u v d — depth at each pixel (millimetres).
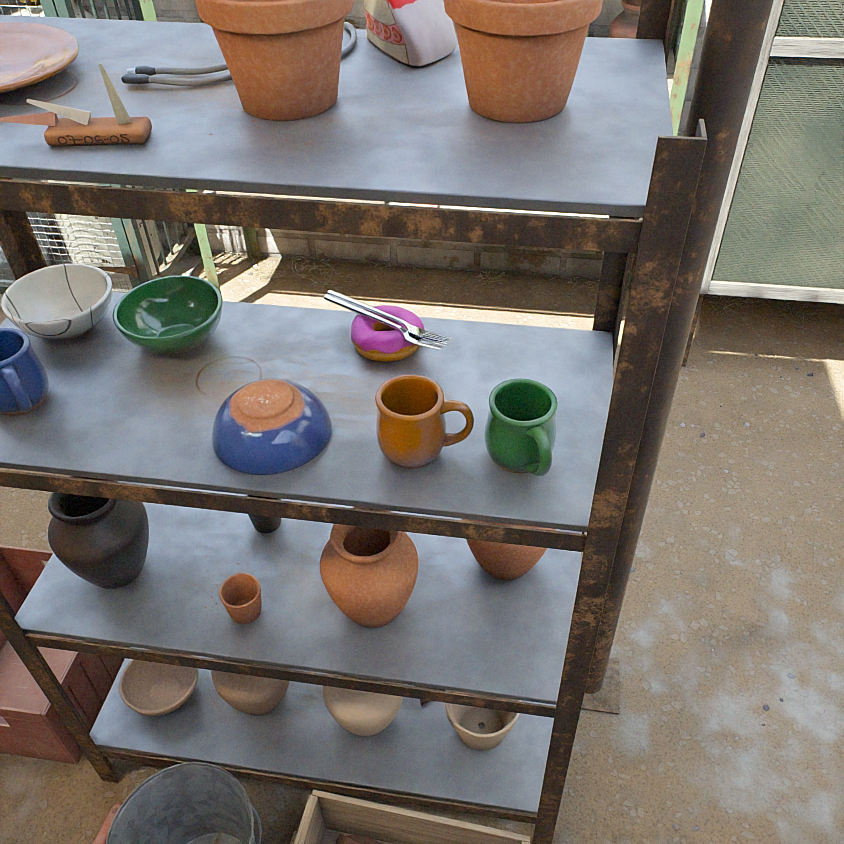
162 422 1073
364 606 1205
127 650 1305
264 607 1339
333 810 1538
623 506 890
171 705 1586
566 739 1267
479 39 720
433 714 1624
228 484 993
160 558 1414
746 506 2178
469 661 1261
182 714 1636
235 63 752
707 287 2334
